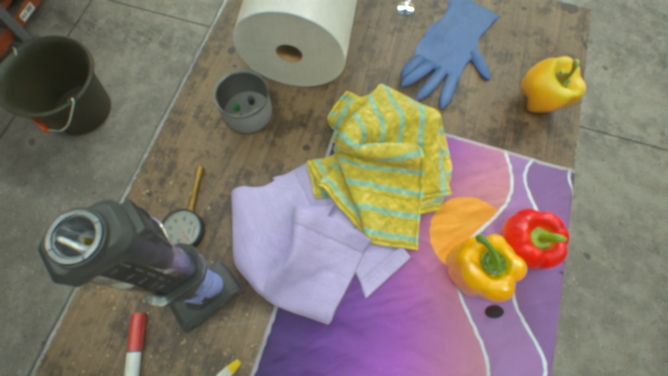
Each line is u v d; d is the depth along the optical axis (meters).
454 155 0.654
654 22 1.761
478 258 0.506
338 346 0.554
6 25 1.578
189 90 0.693
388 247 0.597
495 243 0.504
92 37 1.705
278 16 0.549
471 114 0.682
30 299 1.338
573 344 1.306
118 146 1.532
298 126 0.671
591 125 1.583
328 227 0.582
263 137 0.664
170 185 0.633
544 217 0.539
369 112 0.611
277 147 0.658
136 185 0.633
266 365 0.545
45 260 0.255
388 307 0.572
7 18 1.568
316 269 0.576
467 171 0.645
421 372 0.544
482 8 0.754
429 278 0.587
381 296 0.577
